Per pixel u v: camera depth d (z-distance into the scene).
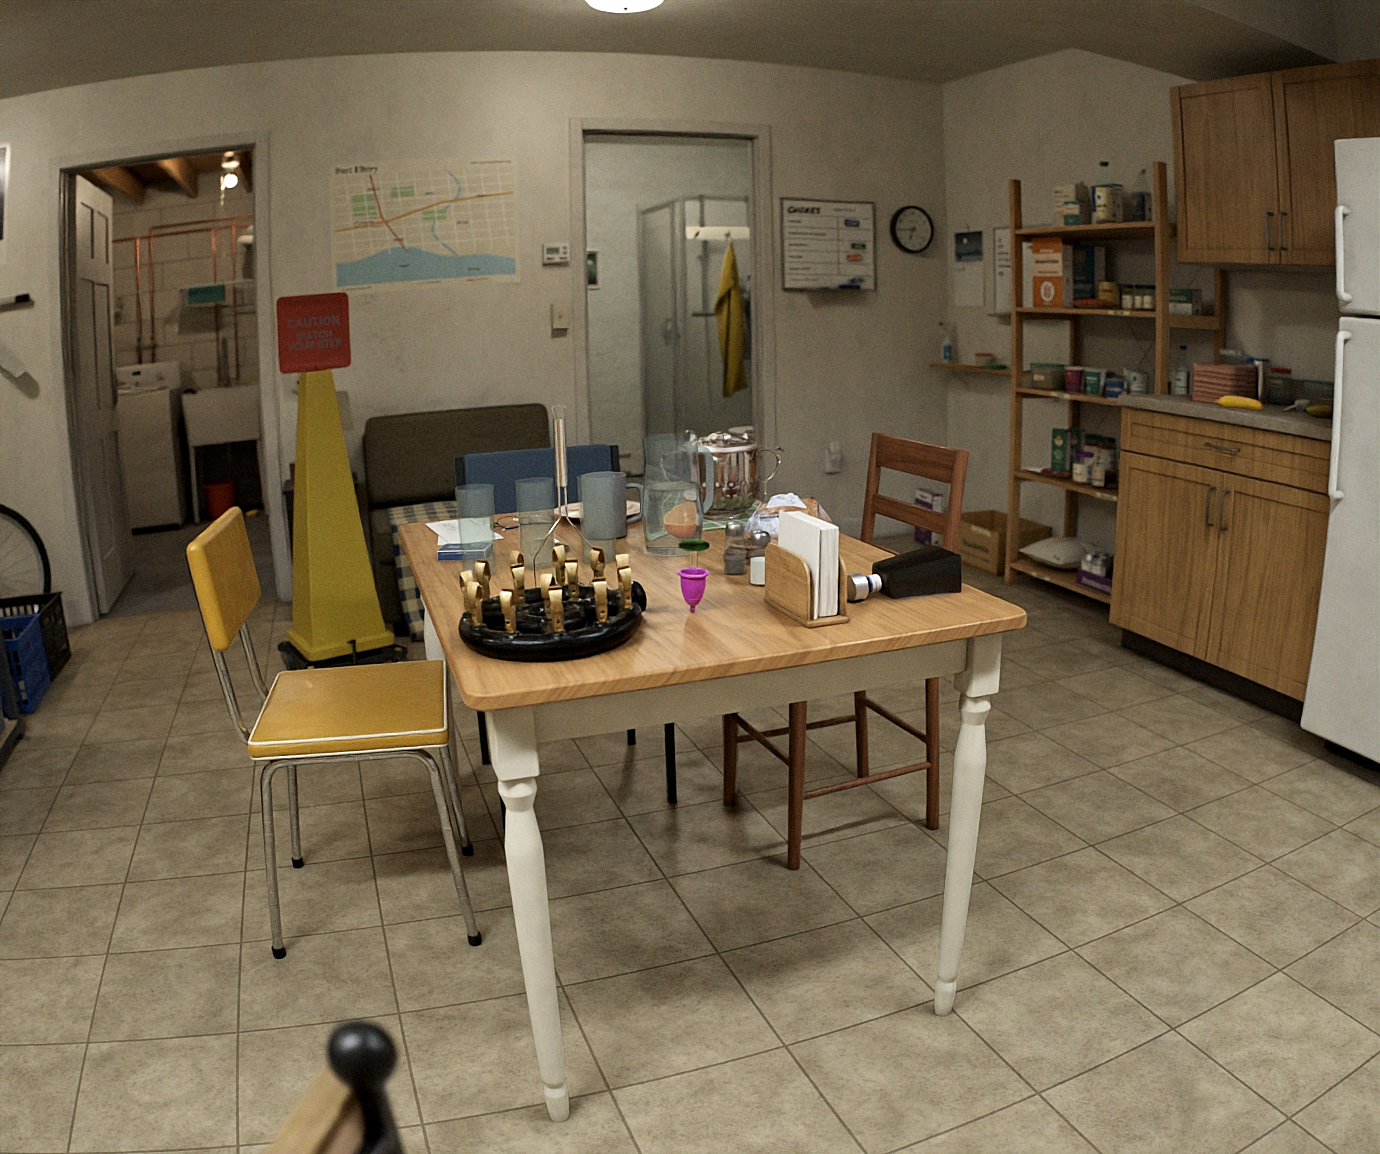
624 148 6.849
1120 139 3.773
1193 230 3.130
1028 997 1.657
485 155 4.201
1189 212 3.130
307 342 3.122
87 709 3.016
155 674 3.374
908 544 5.150
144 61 3.352
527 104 4.209
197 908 1.928
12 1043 1.390
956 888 1.557
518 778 1.238
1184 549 3.064
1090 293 3.954
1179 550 3.087
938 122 4.933
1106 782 2.473
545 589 1.314
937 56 4.296
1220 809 2.268
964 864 1.543
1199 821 2.222
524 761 1.235
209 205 6.251
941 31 3.858
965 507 5.281
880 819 2.364
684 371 6.446
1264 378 3.074
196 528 6.061
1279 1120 1.234
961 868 1.545
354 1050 0.486
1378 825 2.074
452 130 4.122
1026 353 4.632
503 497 2.585
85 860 2.069
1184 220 3.154
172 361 6.267
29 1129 1.192
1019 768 2.591
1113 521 4.207
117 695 3.154
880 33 3.948
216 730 2.891
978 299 4.919
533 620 1.334
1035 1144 1.294
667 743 2.439
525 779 1.247
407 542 1.971
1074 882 2.023
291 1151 0.443
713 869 2.166
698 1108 1.433
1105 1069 1.438
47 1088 1.300
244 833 2.272
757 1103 1.441
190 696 3.167
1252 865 1.996
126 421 5.732
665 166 6.985
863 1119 1.391
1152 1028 1.521
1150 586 3.236
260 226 3.911
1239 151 2.850
